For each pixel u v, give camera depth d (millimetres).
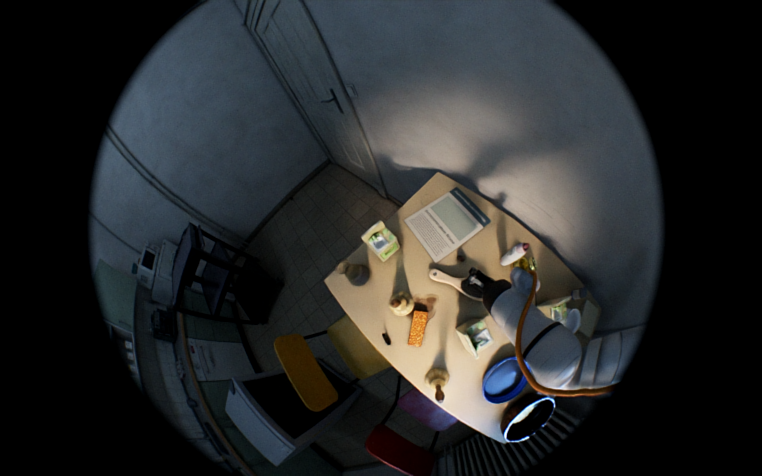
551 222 380
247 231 1925
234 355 933
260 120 1270
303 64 715
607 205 131
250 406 280
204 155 1004
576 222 271
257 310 1250
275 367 1092
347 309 543
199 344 645
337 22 304
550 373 54
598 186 146
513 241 479
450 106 430
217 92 715
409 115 610
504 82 224
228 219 1617
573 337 61
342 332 768
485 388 274
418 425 604
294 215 1962
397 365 408
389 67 440
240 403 282
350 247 1525
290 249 1723
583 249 269
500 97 271
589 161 146
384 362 642
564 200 288
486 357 336
